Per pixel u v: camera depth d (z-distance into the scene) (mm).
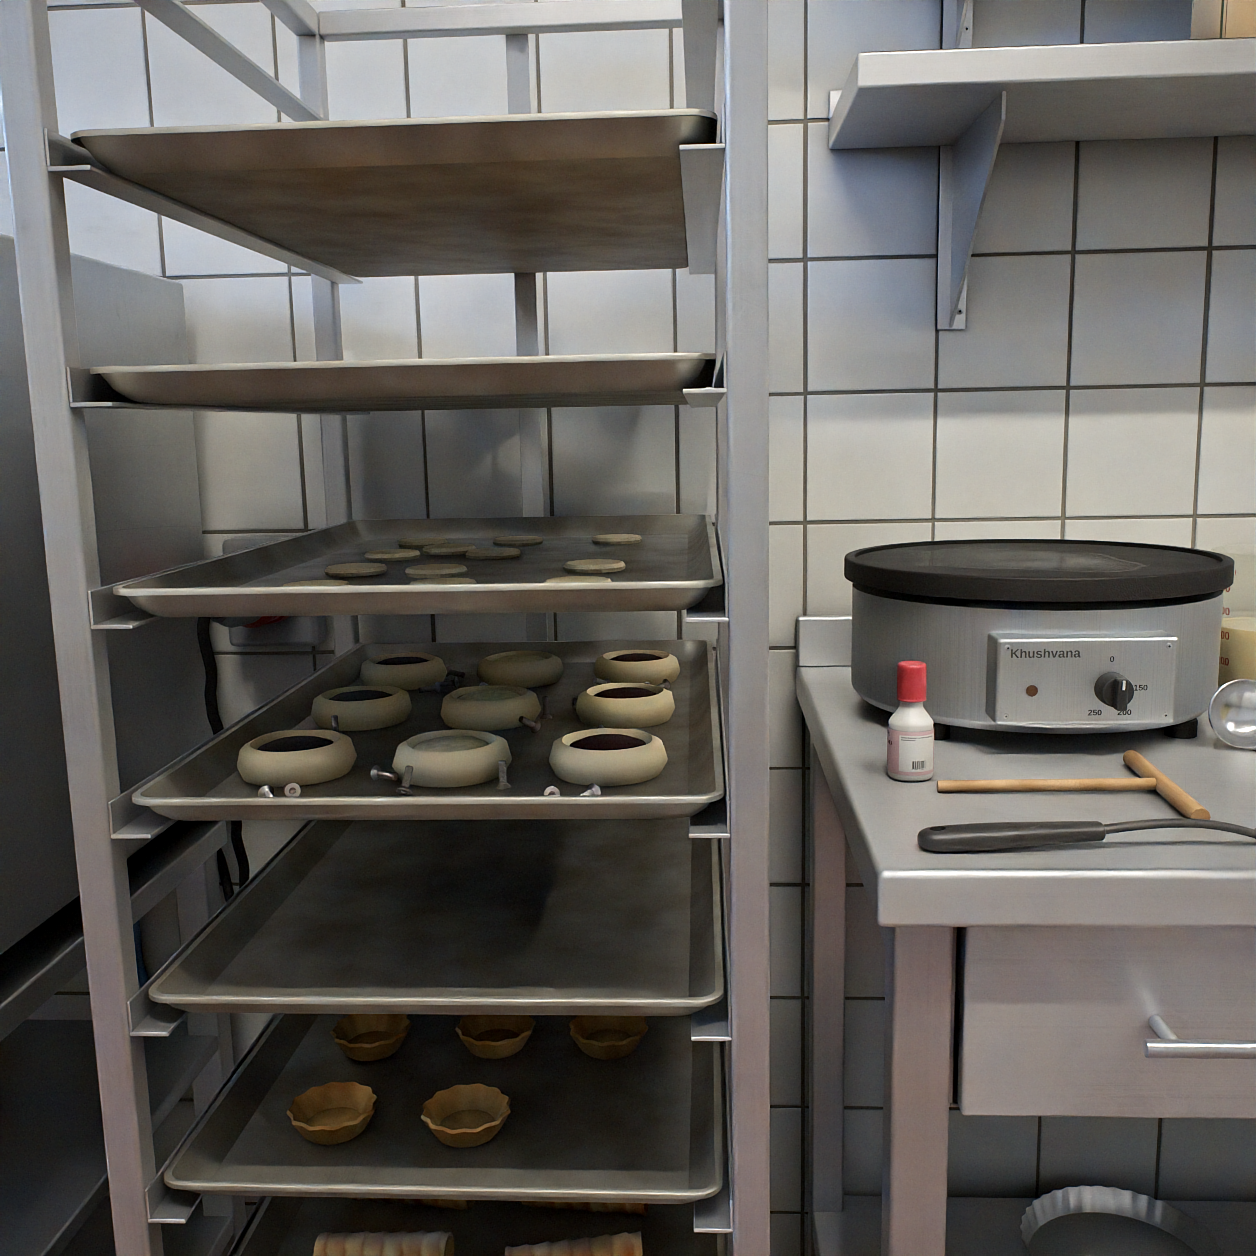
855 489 1451
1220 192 1374
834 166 1392
